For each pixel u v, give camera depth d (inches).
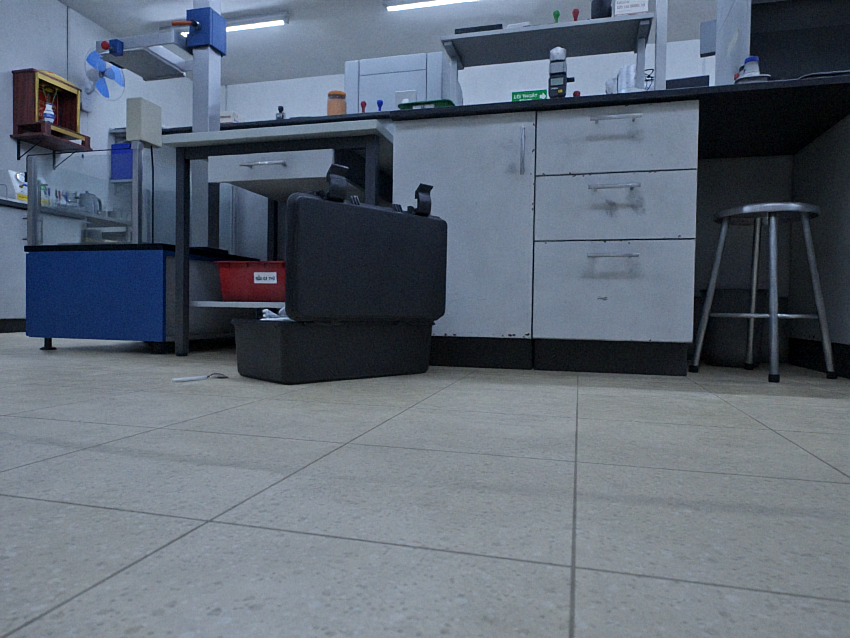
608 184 63.63
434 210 70.51
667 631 13.01
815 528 19.45
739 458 28.75
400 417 38.23
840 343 67.90
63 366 66.22
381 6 181.16
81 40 189.47
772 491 23.45
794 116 68.08
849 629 13.21
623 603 14.23
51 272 87.75
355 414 39.06
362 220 55.41
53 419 35.79
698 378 64.06
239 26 189.87
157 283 82.86
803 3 82.82
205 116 93.38
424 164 70.73
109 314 85.12
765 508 21.38
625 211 64.79
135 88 212.70
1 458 26.62
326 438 31.74
